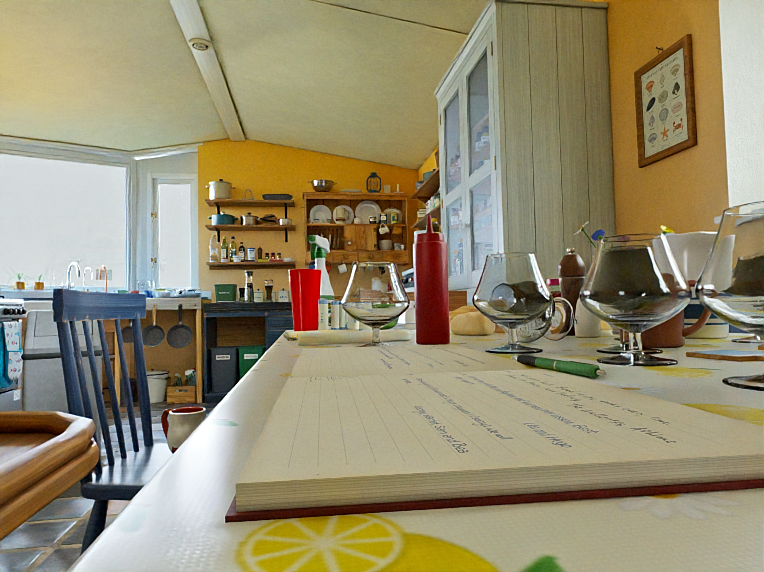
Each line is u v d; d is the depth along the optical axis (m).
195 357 5.167
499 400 0.266
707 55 1.597
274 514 0.144
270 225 5.097
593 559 0.118
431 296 0.803
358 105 4.099
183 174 5.352
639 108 1.897
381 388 0.314
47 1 2.768
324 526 0.139
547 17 2.072
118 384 4.545
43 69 3.416
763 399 0.305
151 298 4.670
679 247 0.842
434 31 2.923
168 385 5.116
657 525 0.136
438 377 0.359
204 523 0.143
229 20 3.114
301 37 3.195
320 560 0.120
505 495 0.154
